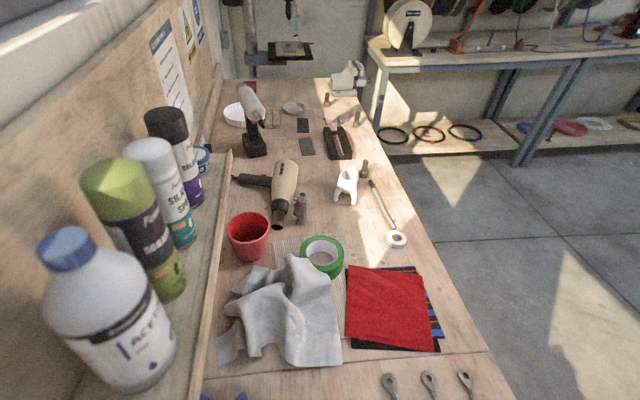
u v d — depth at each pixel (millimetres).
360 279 794
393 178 1120
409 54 2094
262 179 1029
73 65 483
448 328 718
